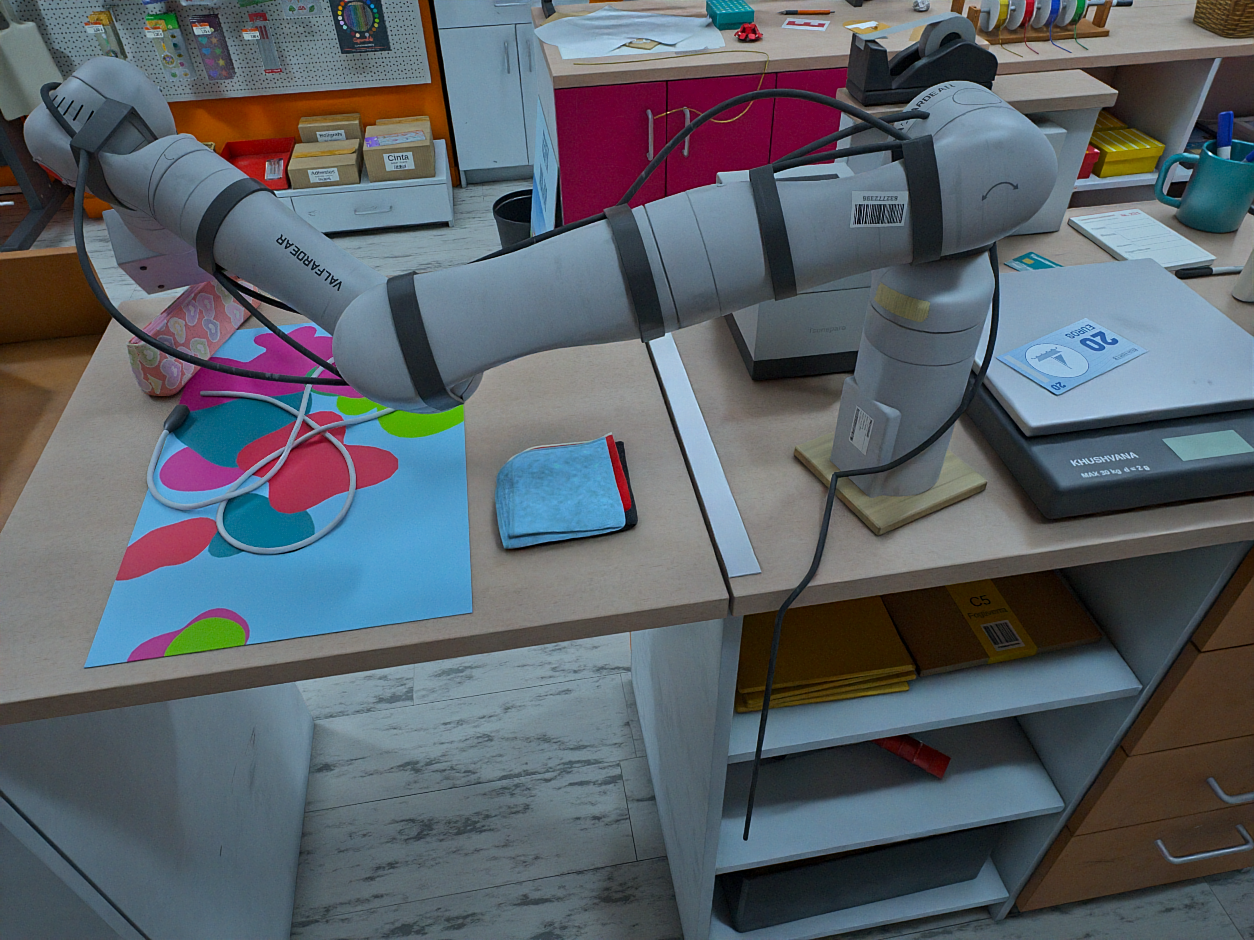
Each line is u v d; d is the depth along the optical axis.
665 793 1.404
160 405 0.914
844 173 0.962
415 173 3.146
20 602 0.715
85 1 2.930
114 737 0.941
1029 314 0.902
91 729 0.897
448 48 3.197
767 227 0.574
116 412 0.906
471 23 3.156
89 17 2.830
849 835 1.135
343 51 3.036
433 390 0.604
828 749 1.226
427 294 0.597
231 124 3.289
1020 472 0.781
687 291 0.591
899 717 0.953
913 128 0.602
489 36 3.194
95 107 0.650
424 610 0.700
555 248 0.598
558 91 1.869
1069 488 0.733
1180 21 2.235
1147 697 0.989
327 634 0.685
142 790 0.987
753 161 2.049
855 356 0.920
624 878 1.473
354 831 1.543
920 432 0.724
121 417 0.899
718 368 0.947
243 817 1.279
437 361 0.596
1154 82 2.298
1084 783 1.116
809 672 0.966
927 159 0.559
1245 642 0.902
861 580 0.721
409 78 3.261
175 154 0.644
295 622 0.693
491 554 0.746
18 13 2.920
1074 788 1.138
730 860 1.113
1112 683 0.981
